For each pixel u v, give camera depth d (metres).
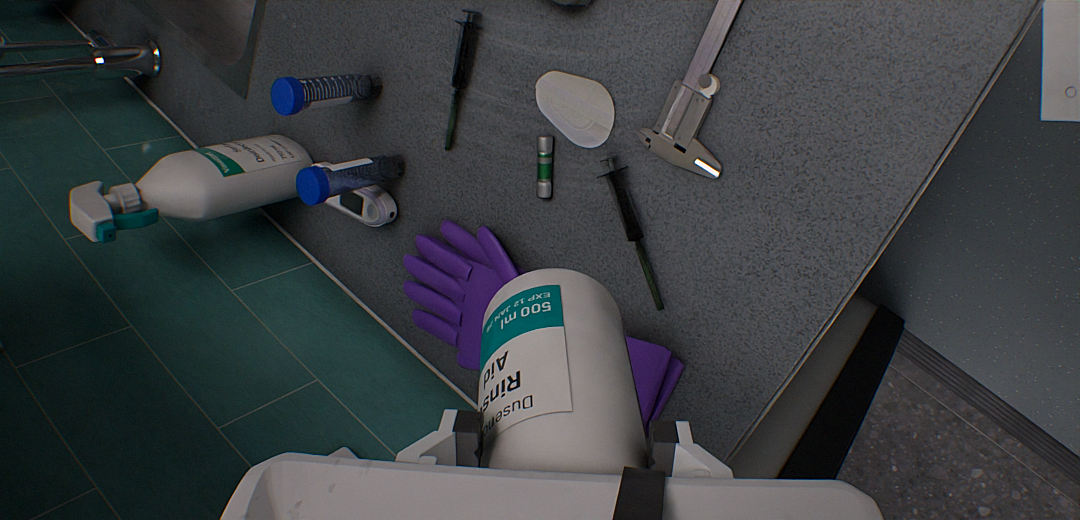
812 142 0.540
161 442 0.598
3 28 0.989
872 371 1.206
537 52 0.643
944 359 1.406
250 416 0.662
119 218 0.643
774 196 0.566
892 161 0.513
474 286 0.723
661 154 0.599
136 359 0.653
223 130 0.915
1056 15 1.141
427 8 0.693
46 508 0.504
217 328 0.728
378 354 0.798
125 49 0.917
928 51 0.480
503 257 0.696
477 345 0.744
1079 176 1.197
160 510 0.549
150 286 0.732
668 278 0.633
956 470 1.446
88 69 0.882
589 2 0.604
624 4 0.589
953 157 1.308
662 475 0.234
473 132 0.702
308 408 0.699
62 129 0.867
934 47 0.477
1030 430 1.344
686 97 0.576
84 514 0.515
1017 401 1.348
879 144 0.515
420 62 0.714
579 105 0.630
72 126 0.880
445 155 0.727
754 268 0.590
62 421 0.568
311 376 0.733
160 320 0.703
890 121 0.506
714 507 0.221
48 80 0.935
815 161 0.542
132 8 0.971
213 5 0.999
